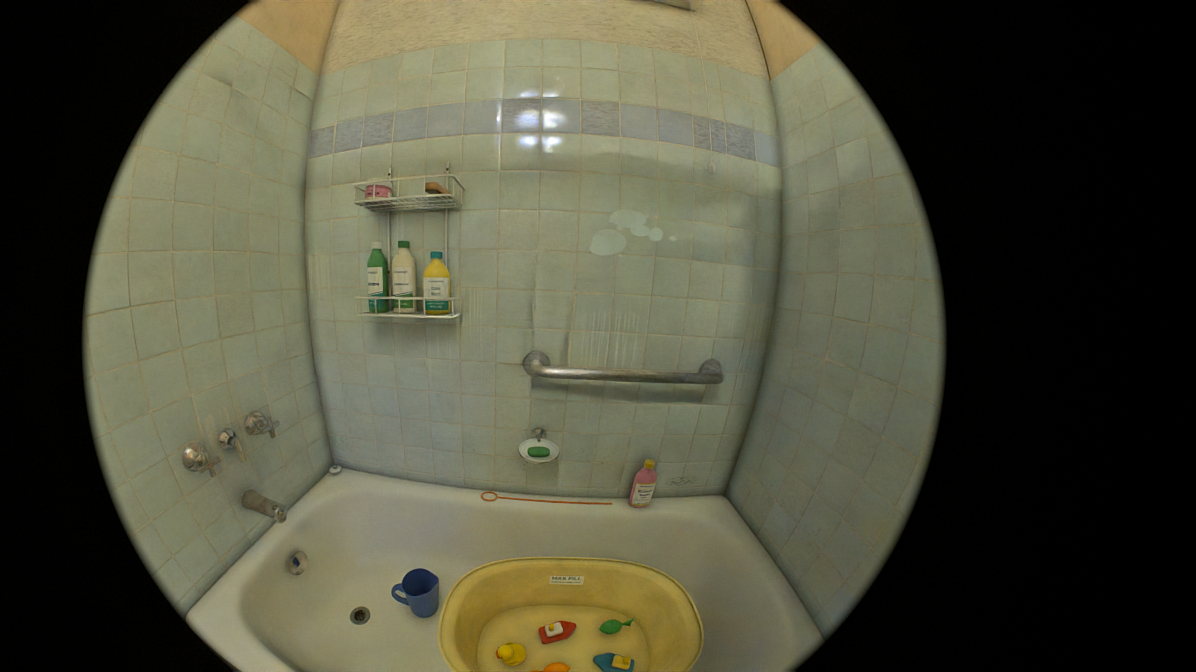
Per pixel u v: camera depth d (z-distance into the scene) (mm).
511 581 729
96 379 206
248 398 606
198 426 449
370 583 772
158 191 299
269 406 679
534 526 843
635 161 653
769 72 518
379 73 645
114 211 208
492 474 899
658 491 861
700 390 772
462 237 741
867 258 365
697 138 617
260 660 257
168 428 369
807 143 472
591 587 731
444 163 700
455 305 784
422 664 529
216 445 493
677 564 758
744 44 511
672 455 826
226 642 252
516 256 740
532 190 697
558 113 643
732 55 533
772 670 256
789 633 312
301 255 777
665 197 666
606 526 820
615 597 711
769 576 482
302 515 700
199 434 449
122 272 256
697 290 711
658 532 792
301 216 750
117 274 245
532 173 687
